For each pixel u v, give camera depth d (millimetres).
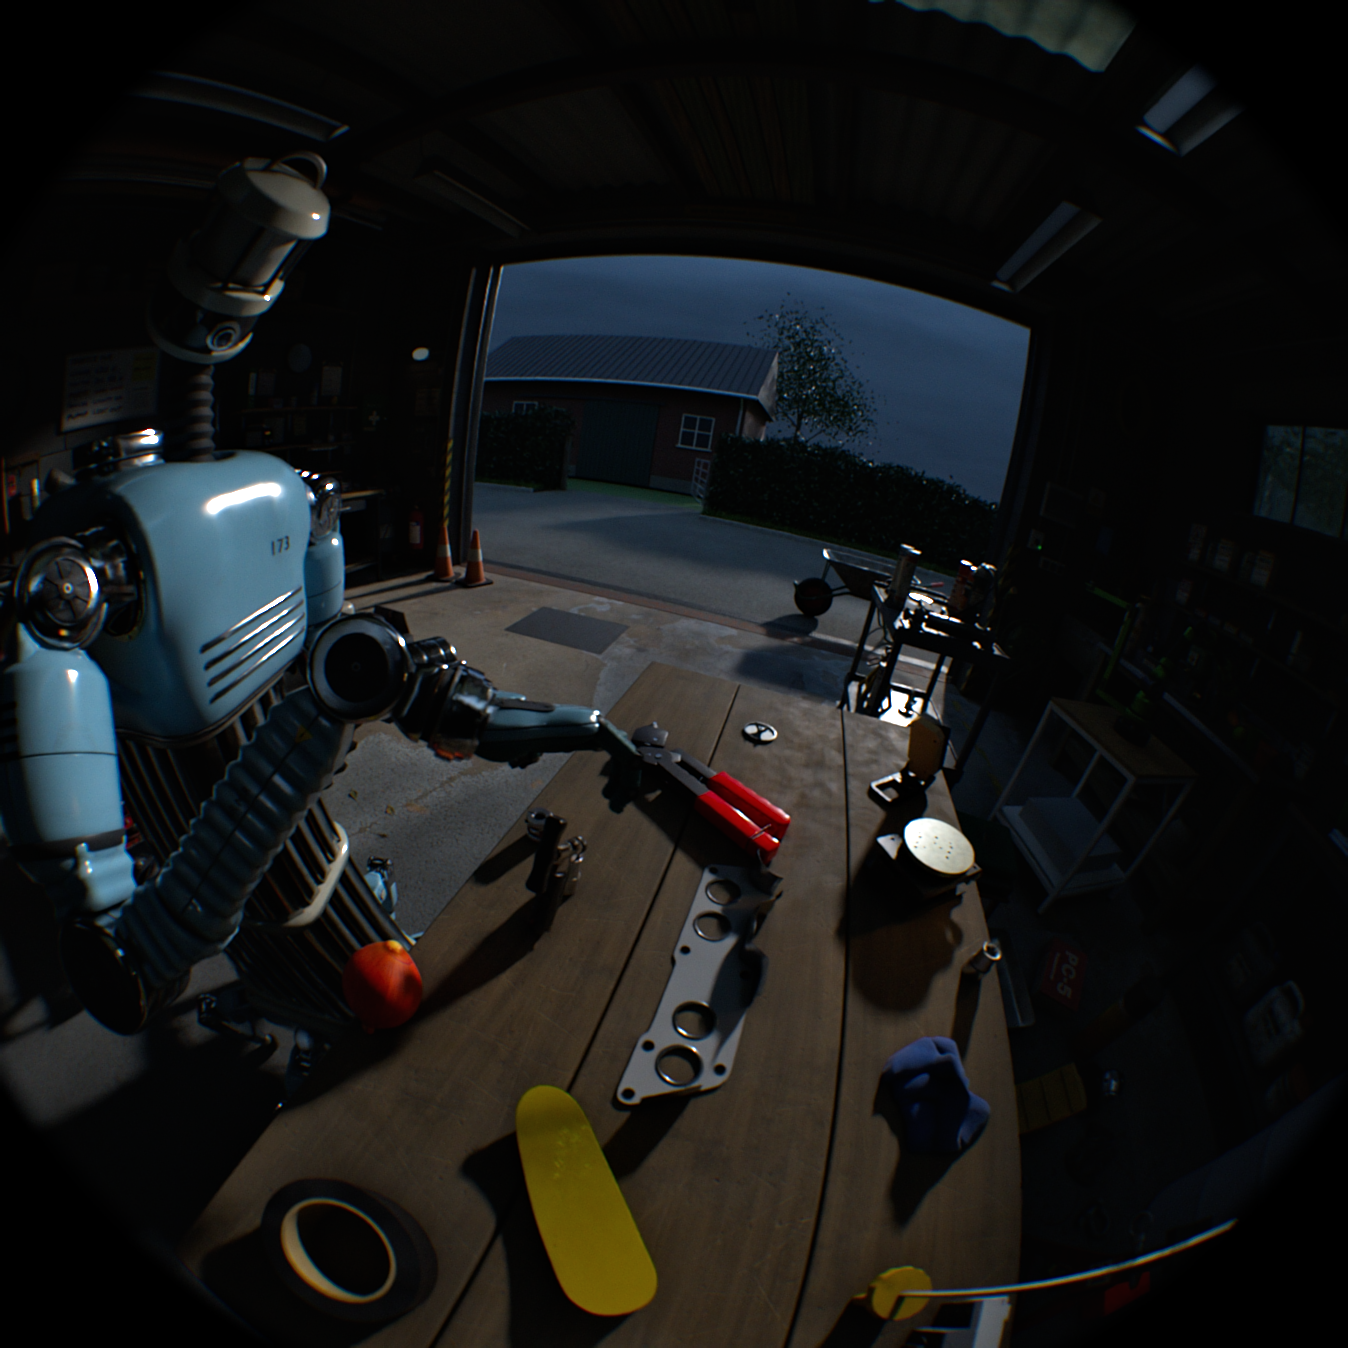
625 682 2657
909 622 1697
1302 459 830
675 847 584
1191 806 1549
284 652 455
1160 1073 612
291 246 232
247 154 698
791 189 2031
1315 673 810
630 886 503
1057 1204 221
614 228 2603
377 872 986
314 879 554
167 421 258
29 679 113
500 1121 243
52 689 131
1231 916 750
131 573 219
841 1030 362
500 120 1484
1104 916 1322
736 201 2296
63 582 146
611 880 506
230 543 327
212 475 296
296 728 227
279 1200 93
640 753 359
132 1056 351
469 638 2850
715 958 427
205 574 297
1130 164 547
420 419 3574
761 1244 168
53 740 126
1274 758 796
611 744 332
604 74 949
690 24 696
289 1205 94
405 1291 73
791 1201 202
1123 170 585
